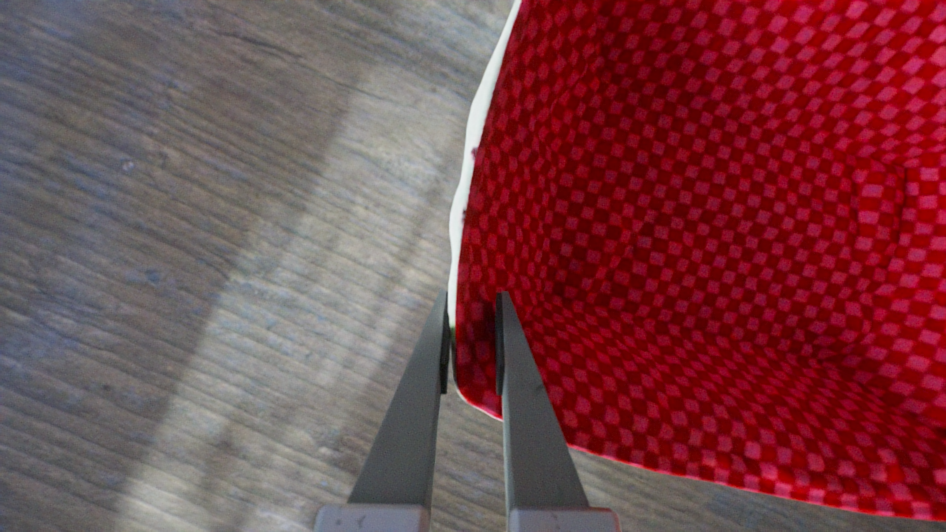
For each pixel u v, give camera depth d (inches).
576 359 7.05
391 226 8.40
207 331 8.34
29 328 8.14
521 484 4.05
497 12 8.25
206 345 8.35
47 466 8.33
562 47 6.95
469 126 5.89
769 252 8.54
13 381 8.19
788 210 8.43
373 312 8.50
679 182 8.43
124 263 8.16
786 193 8.48
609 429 6.44
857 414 7.71
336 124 8.21
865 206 8.56
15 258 8.04
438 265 8.51
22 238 8.03
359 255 8.41
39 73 7.85
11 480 8.31
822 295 8.60
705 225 8.49
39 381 8.22
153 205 8.12
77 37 7.85
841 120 8.31
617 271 8.54
